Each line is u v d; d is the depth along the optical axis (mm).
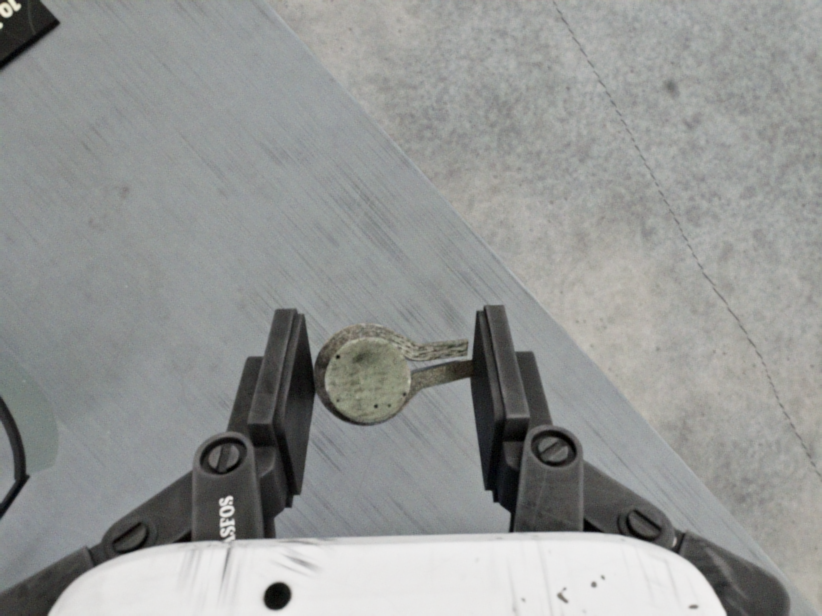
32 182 322
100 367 319
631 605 80
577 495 110
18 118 323
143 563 84
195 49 338
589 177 1321
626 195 1329
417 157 1275
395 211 346
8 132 322
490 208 1287
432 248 347
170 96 334
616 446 352
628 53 1355
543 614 79
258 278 333
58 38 329
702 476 1305
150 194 329
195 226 331
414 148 1276
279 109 341
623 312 1308
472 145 1292
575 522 105
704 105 1370
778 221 1372
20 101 324
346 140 345
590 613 79
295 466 135
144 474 318
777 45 1406
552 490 110
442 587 81
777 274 1362
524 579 83
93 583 82
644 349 1309
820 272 1377
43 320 317
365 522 331
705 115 1368
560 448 120
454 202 1278
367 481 333
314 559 85
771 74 1398
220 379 327
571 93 1330
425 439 338
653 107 1353
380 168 346
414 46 1292
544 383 349
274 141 340
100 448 316
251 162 337
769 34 1405
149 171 330
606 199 1322
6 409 270
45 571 105
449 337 344
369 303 340
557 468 114
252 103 340
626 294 1312
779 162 1384
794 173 1387
